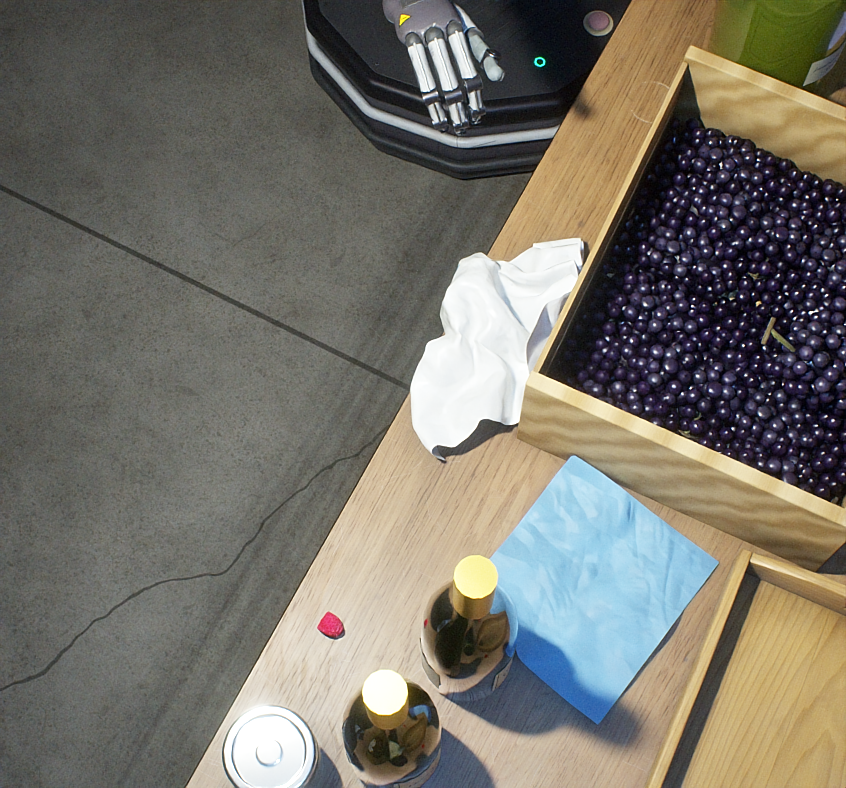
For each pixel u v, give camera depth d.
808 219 1.491
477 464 1.454
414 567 1.414
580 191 1.570
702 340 1.442
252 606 2.151
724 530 1.421
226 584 2.164
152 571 2.171
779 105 1.458
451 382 1.451
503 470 1.451
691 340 1.434
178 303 2.337
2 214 2.398
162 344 2.310
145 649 2.127
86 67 2.506
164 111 2.472
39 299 2.339
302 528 2.196
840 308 1.441
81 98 2.483
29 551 2.182
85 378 2.288
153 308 2.333
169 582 2.165
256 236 2.382
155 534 2.192
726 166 1.500
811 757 1.336
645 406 1.413
